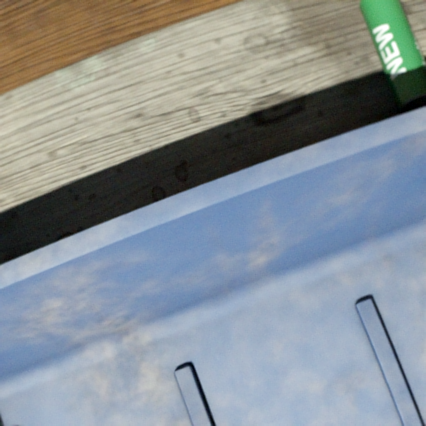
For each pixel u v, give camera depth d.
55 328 0.172
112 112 0.215
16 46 0.245
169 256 0.154
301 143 0.204
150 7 0.250
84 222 0.210
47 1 0.227
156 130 0.212
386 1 0.191
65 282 0.148
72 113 0.217
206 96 0.211
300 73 0.208
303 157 0.135
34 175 0.215
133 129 0.213
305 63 0.209
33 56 0.255
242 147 0.207
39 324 0.166
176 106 0.212
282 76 0.209
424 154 0.144
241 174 0.136
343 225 0.170
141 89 0.215
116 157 0.212
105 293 0.162
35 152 0.217
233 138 0.208
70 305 0.161
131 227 0.137
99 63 0.219
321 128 0.204
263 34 0.213
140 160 0.211
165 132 0.211
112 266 0.148
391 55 0.190
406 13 0.207
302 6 0.212
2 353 0.176
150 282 0.165
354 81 0.205
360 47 0.207
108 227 0.138
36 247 0.211
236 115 0.209
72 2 0.232
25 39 0.243
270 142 0.206
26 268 0.139
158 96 0.214
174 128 0.211
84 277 0.149
